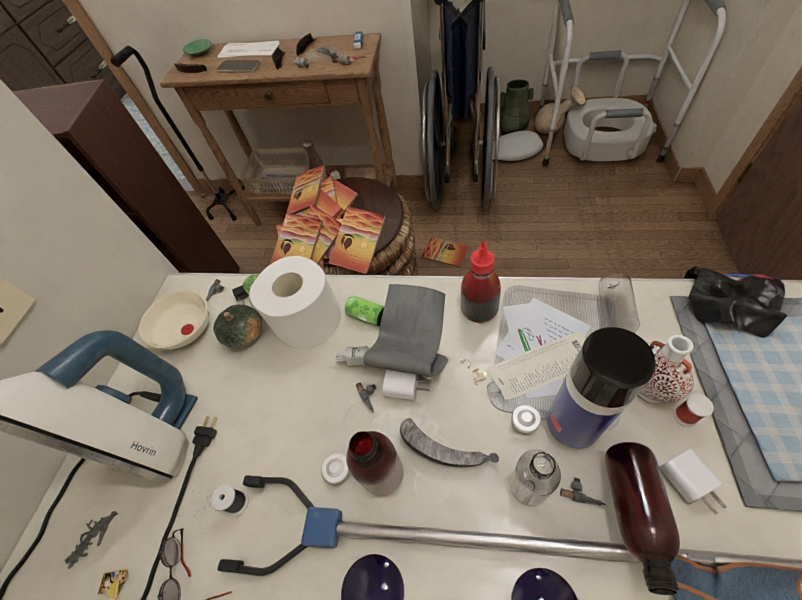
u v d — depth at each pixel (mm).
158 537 508
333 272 1340
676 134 2015
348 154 2075
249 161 2008
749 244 1621
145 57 1770
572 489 491
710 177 1894
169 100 1926
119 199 1382
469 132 2432
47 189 550
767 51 1534
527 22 2089
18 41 2337
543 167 2186
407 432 520
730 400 526
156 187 1433
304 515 505
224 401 604
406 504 500
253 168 2039
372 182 1537
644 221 1899
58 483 560
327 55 1514
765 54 1543
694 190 1978
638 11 2010
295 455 548
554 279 669
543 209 2010
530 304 640
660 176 2056
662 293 633
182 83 1514
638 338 378
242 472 543
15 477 520
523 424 521
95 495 546
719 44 1687
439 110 1926
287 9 1564
